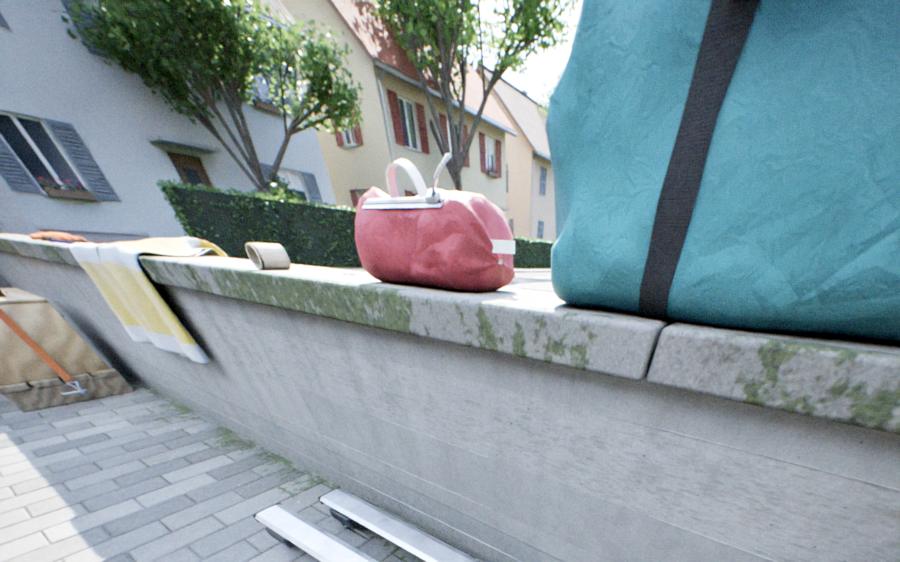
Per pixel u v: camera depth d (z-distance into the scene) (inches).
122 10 260.23
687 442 13.64
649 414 13.76
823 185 7.57
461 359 17.33
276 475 41.05
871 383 8.99
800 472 12.08
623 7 7.89
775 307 9.60
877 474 10.89
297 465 43.08
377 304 16.89
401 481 30.13
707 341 10.38
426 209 14.34
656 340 11.61
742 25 7.07
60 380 53.06
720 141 8.03
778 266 8.85
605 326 11.71
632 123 8.90
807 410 10.11
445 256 14.78
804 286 8.86
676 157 8.62
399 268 16.85
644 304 11.52
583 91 9.03
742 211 8.56
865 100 6.71
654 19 7.74
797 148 7.49
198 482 39.13
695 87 7.86
